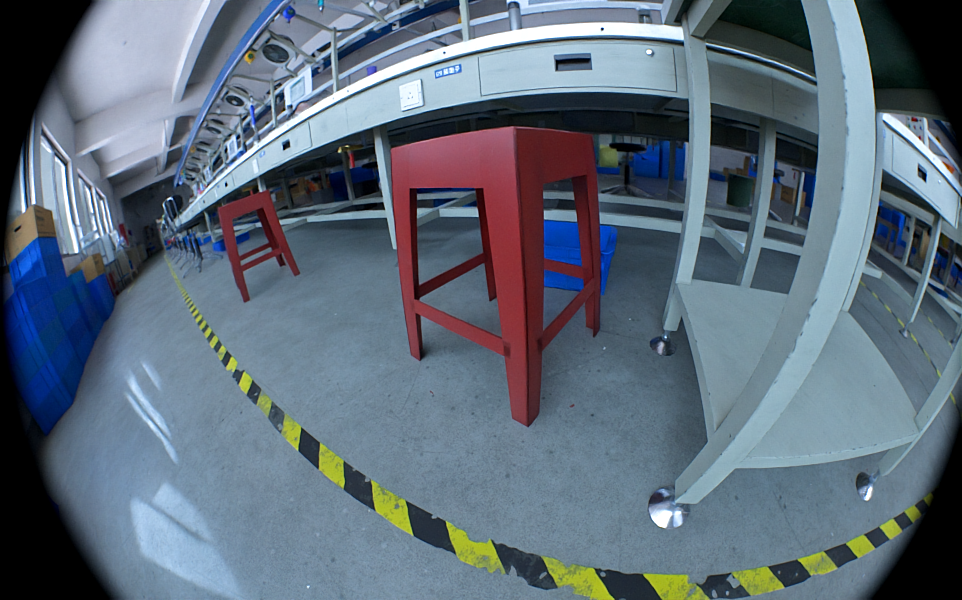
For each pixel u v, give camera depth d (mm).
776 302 387
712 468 192
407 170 432
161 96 1860
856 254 69
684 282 494
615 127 1623
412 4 1271
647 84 465
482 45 545
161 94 1837
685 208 450
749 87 345
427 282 623
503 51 553
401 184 454
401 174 445
